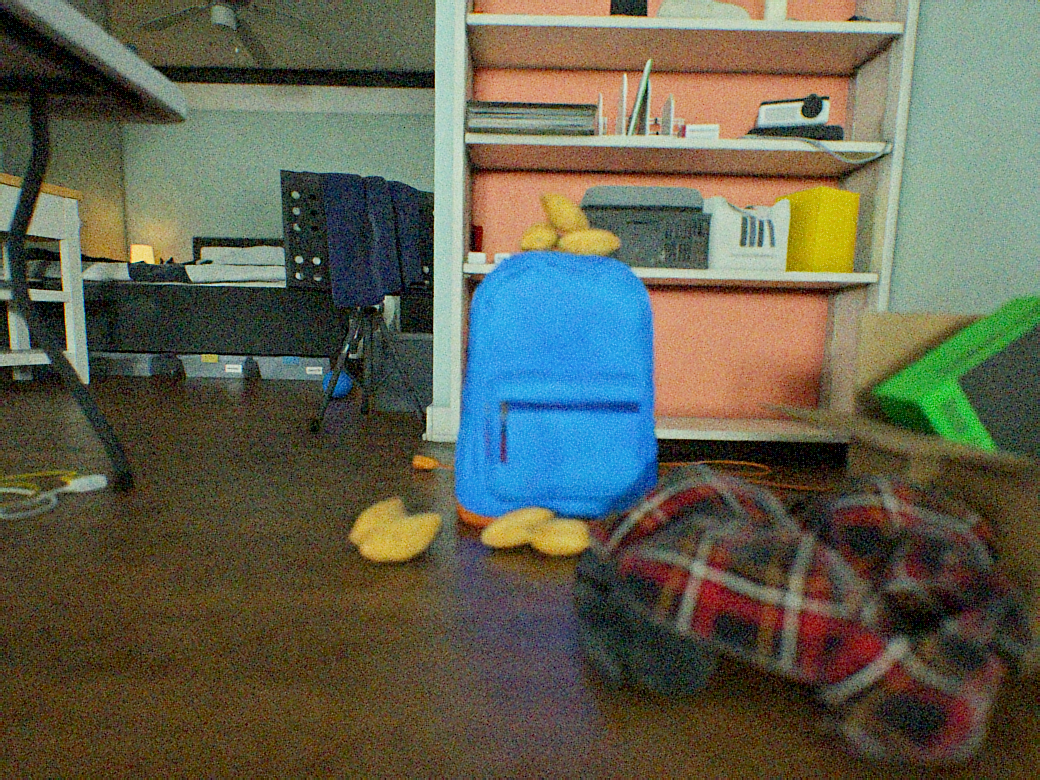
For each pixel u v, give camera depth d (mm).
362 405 1913
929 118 1144
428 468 1192
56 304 2844
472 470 866
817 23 1191
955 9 1081
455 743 417
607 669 495
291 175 1549
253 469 1175
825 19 1381
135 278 2841
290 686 477
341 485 1075
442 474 1172
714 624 481
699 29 1199
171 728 425
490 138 1225
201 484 1059
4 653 514
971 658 435
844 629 442
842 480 1204
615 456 819
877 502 553
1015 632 464
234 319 2846
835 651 437
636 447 822
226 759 396
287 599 627
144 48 4303
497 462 812
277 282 2888
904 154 1216
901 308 1213
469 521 879
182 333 2856
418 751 408
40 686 469
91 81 866
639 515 640
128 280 2855
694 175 1429
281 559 733
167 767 388
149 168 4890
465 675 498
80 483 986
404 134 4837
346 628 570
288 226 1532
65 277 2536
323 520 881
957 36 1074
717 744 422
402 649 536
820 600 457
